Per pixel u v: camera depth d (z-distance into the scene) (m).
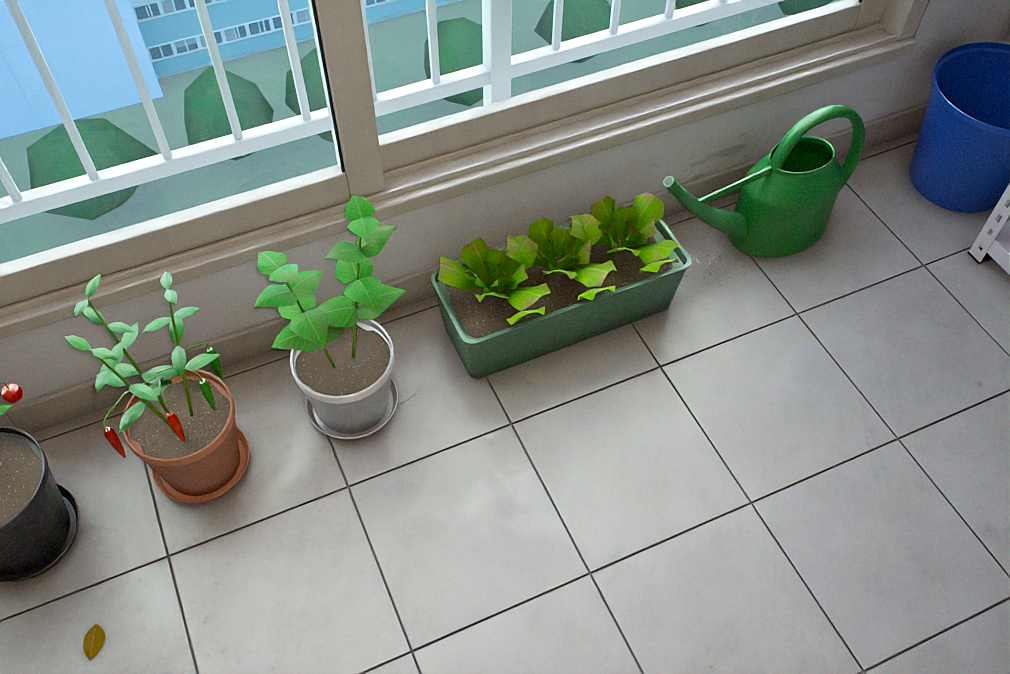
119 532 1.533
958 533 1.535
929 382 1.712
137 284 1.486
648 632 1.436
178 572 1.492
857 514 1.555
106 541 1.524
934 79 1.837
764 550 1.517
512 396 1.692
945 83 1.947
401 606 1.460
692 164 1.874
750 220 1.829
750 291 1.839
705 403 1.684
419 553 1.512
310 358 1.573
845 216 1.961
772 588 1.479
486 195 1.689
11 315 1.446
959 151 1.846
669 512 1.556
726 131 1.841
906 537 1.531
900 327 1.787
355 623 1.444
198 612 1.454
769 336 1.774
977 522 1.547
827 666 1.407
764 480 1.592
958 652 1.420
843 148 2.043
